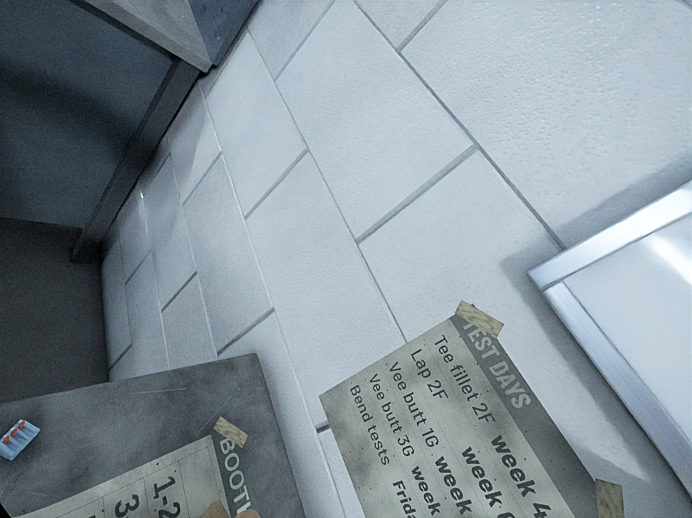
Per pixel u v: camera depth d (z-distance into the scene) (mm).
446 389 341
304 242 501
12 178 796
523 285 310
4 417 274
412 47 420
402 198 404
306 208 507
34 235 1025
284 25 603
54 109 709
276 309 523
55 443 289
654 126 265
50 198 888
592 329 261
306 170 518
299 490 452
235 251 615
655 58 269
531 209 315
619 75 283
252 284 571
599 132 287
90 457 301
